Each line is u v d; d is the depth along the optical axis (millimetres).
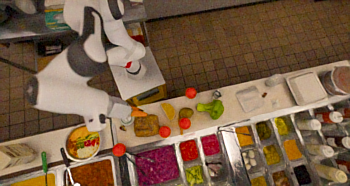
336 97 1169
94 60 383
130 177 982
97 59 390
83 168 997
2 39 1195
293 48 2303
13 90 1951
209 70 2150
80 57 366
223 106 991
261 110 1101
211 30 2301
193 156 1104
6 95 1932
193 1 2081
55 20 1169
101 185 974
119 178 968
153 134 974
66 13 494
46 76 372
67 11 493
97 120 444
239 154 1038
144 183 980
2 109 1893
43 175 1029
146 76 1312
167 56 2165
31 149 961
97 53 393
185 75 2115
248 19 2379
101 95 465
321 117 1148
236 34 2306
